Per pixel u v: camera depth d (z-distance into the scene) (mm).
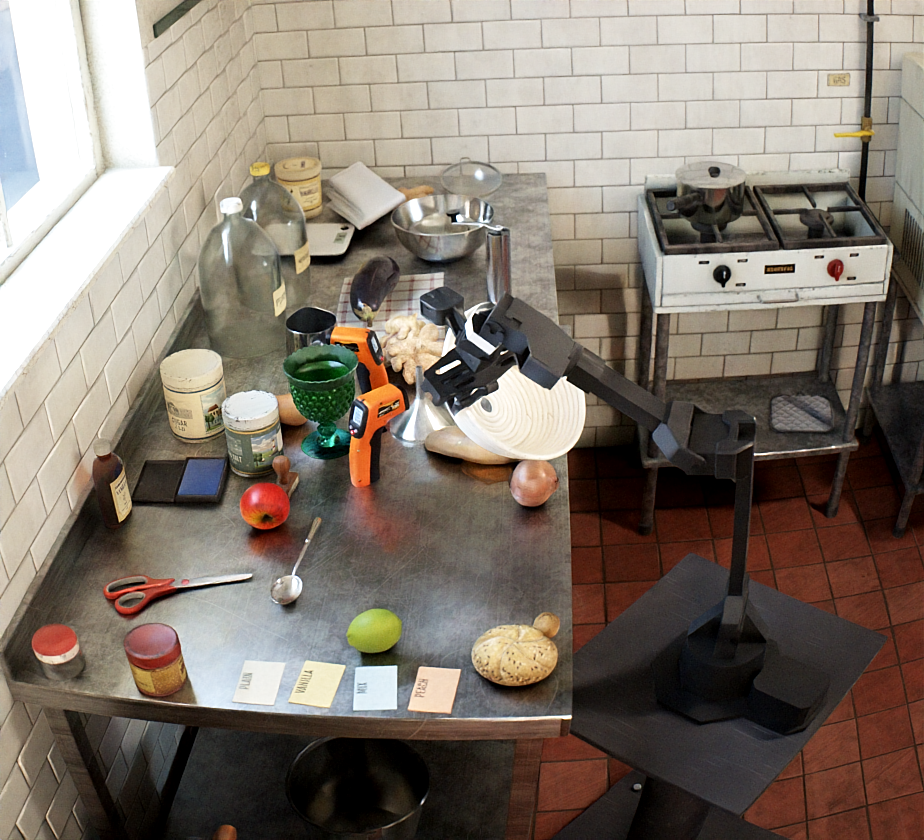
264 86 2952
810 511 2670
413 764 1695
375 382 1873
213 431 1857
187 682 1311
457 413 1462
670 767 1202
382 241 2569
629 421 3105
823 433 2592
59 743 1379
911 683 1908
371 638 1303
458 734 1208
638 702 1340
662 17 2677
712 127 2751
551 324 1293
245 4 2806
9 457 1416
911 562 2332
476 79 2836
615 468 3046
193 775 1917
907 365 2865
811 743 1861
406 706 1231
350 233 2588
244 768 1928
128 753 1738
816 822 1614
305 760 1706
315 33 2873
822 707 1207
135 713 1298
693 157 2790
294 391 1751
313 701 1256
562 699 1197
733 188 2460
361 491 1678
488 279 2142
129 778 1728
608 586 2571
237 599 1464
